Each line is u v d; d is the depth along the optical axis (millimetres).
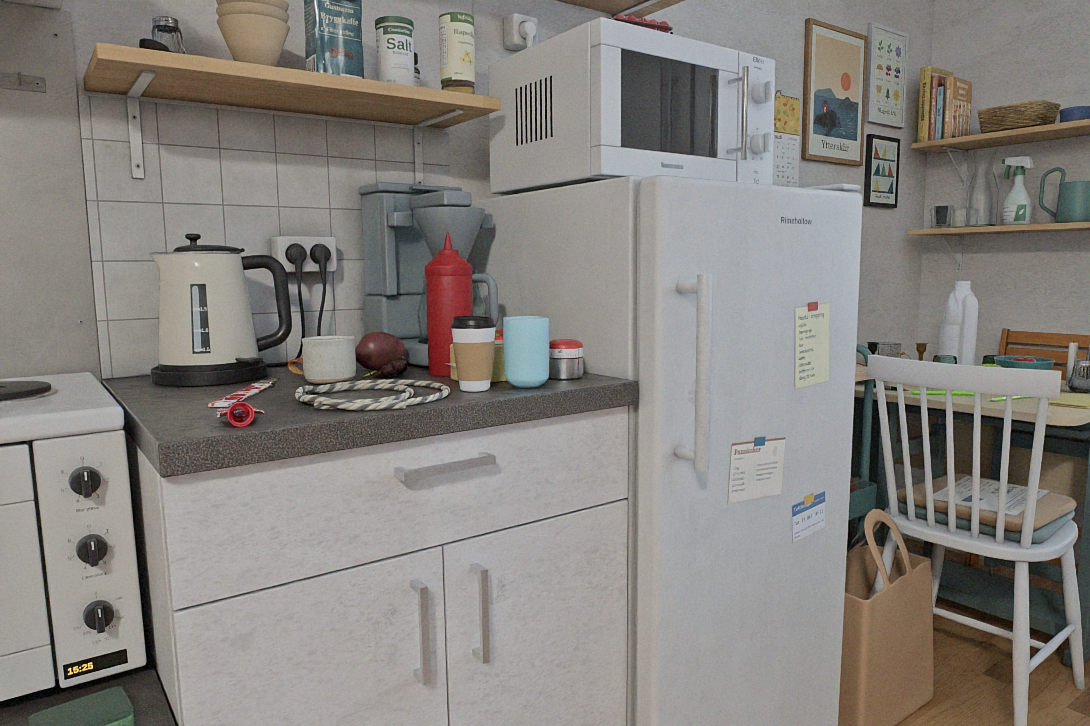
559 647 1162
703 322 1108
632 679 1271
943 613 1925
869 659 1621
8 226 1163
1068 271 2412
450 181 1616
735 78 1389
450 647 1043
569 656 1176
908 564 1738
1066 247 2410
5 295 1170
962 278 2688
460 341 1067
